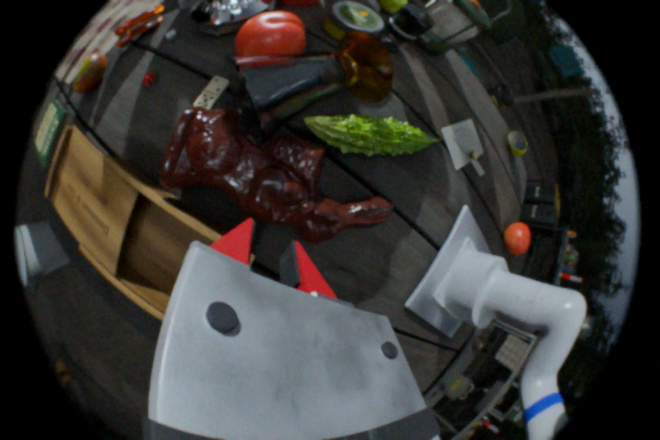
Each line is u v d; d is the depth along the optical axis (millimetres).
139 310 423
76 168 98
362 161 261
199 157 146
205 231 167
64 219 94
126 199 138
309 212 194
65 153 81
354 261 273
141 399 698
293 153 175
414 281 311
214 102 190
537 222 1390
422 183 295
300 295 52
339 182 255
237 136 161
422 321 333
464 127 320
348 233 266
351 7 180
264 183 169
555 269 2847
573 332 82
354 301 280
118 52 100
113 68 113
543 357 114
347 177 257
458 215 330
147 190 143
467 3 112
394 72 263
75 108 90
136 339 743
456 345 397
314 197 197
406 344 329
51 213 215
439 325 341
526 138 1882
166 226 192
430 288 315
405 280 304
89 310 585
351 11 182
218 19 134
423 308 316
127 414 564
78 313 521
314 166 182
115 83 126
